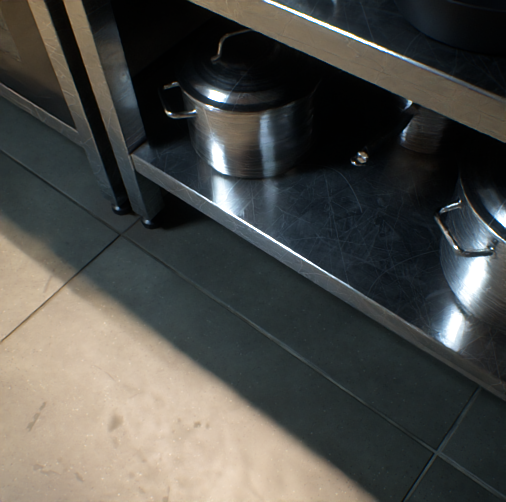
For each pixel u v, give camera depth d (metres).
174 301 1.008
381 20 0.518
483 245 0.657
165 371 0.939
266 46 0.828
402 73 0.500
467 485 0.820
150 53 1.050
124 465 0.863
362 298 0.774
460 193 0.683
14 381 0.945
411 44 0.498
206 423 0.890
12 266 1.068
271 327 0.971
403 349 0.936
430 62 0.485
